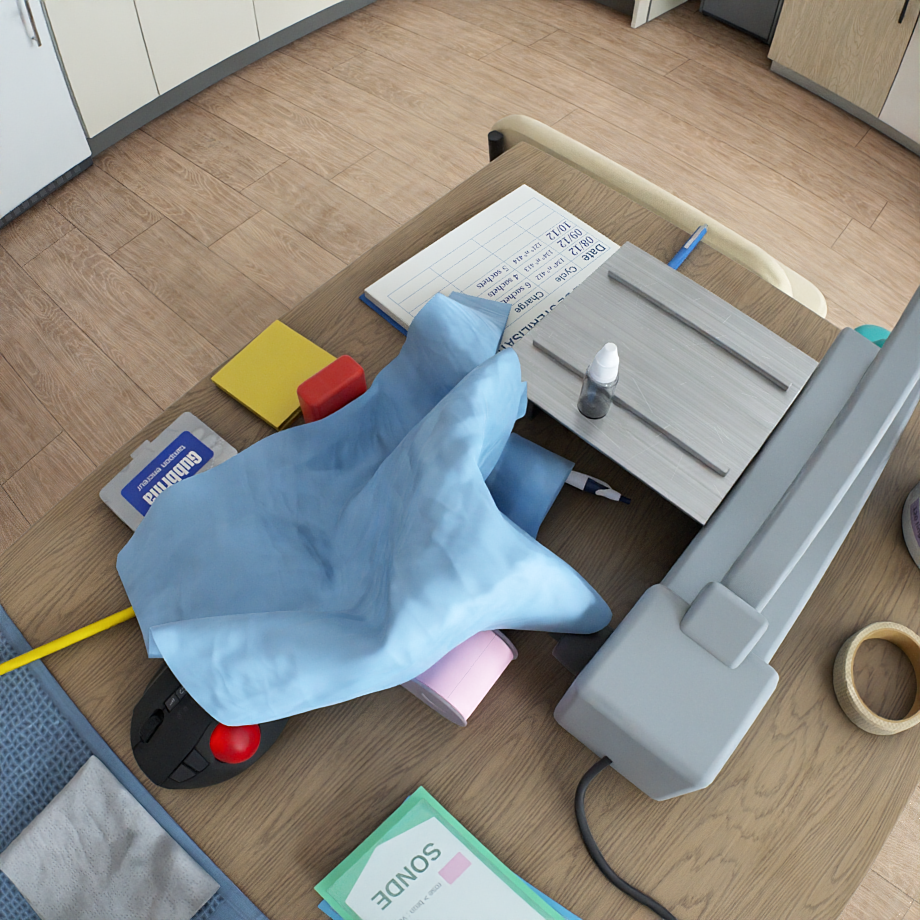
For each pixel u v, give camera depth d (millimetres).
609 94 2222
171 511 491
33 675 463
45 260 1834
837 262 1876
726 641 379
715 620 383
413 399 567
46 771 431
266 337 602
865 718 445
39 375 1642
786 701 470
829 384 530
